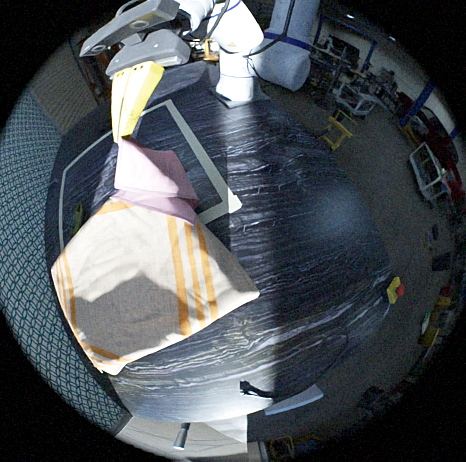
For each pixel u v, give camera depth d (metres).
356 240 0.374
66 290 0.146
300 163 0.442
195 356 0.286
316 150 0.463
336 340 0.288
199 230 0.181
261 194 0.408
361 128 1.876
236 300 0.152
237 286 0.159
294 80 0.316
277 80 0.351
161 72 0.100
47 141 0.384
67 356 0.155
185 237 0.172
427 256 1.173
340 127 1.327
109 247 0.186
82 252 0.172
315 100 1.960
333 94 2.215
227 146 0.454
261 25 1.957
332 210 0.399
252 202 0.401
